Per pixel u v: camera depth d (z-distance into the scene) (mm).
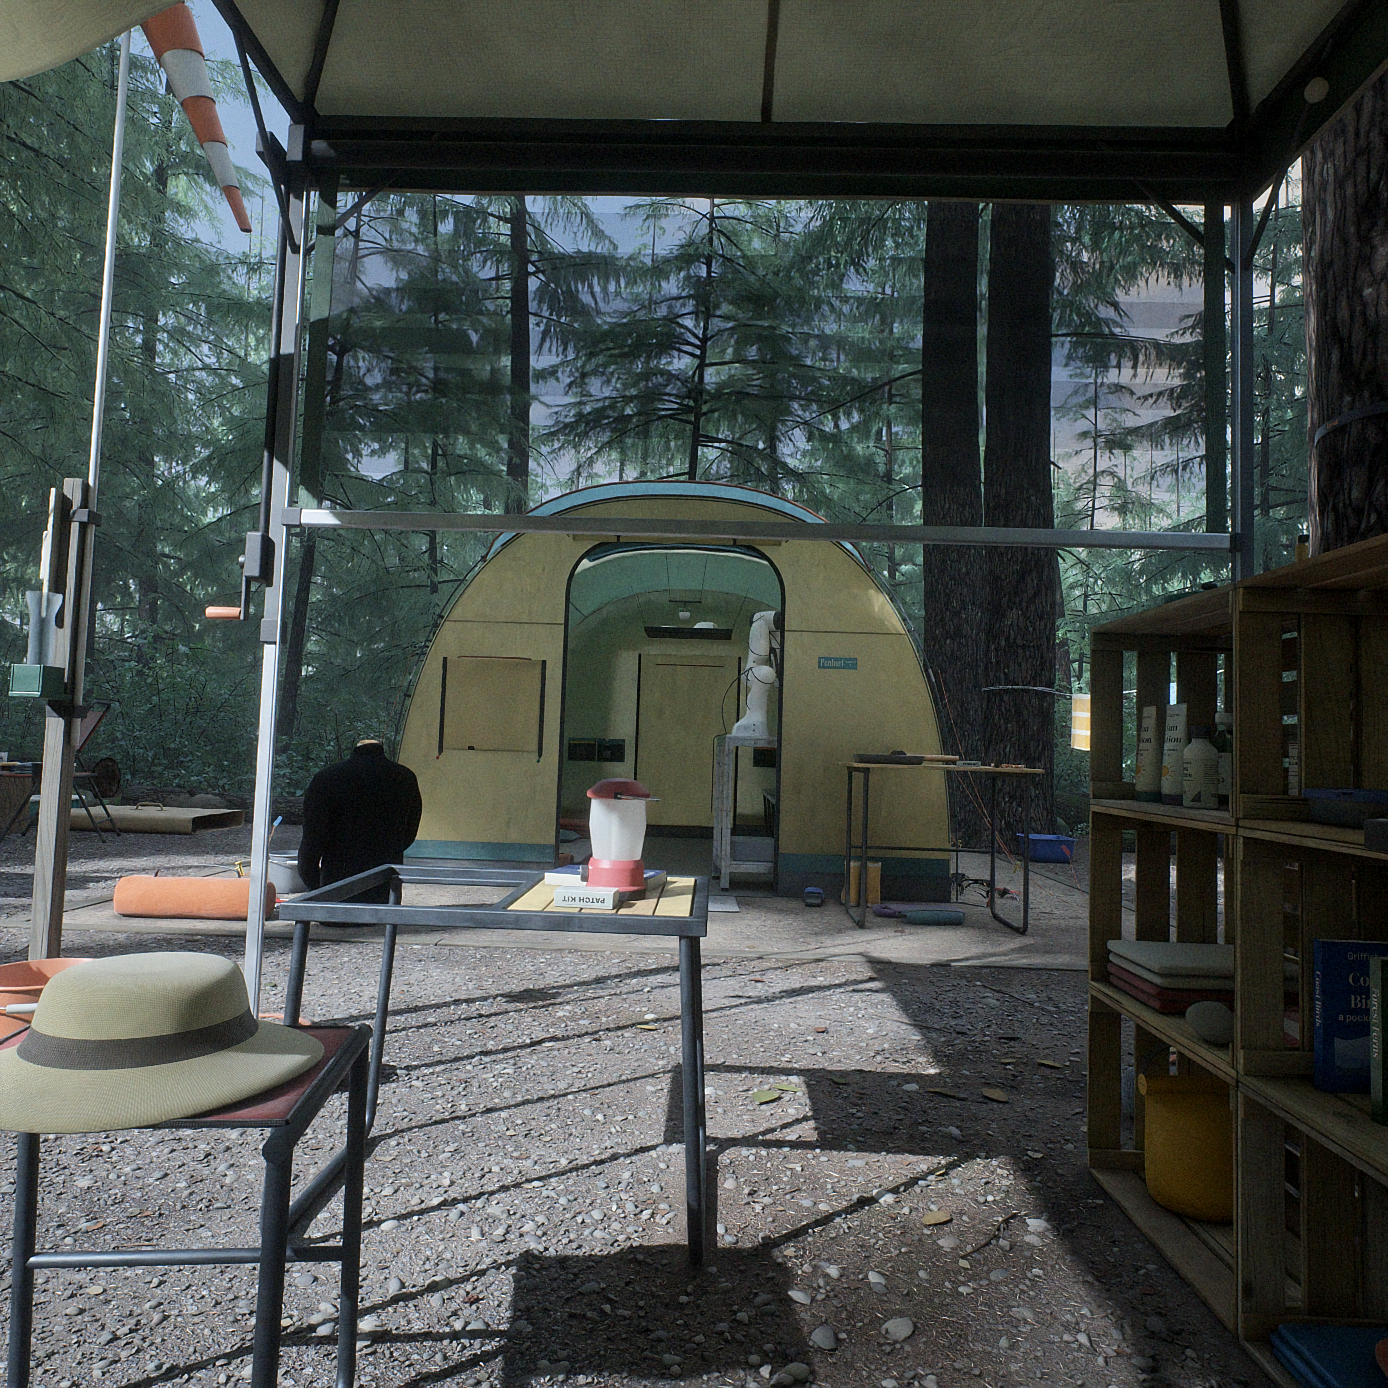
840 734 4881
